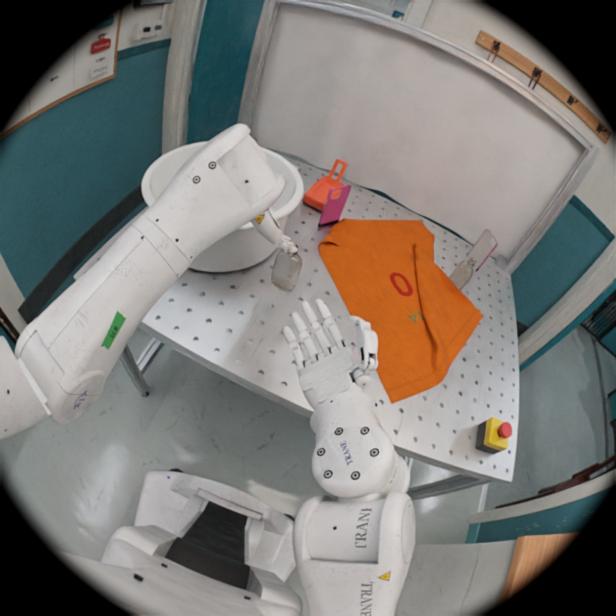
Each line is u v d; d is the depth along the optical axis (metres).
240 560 0.378
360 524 0.217
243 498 0.879
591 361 2.281
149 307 0.304
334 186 1.024
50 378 0.225
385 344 0.743
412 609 0.666
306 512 0.242
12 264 0.793
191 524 0.488
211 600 0.128
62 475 0.927
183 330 0.642
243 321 0.691
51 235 0.976
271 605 0.178
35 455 0.916
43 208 0.864
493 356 0.813
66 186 0.943
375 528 0.208
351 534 0.213
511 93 0.663
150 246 0.278
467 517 1.245
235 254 0.707
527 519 0.873
